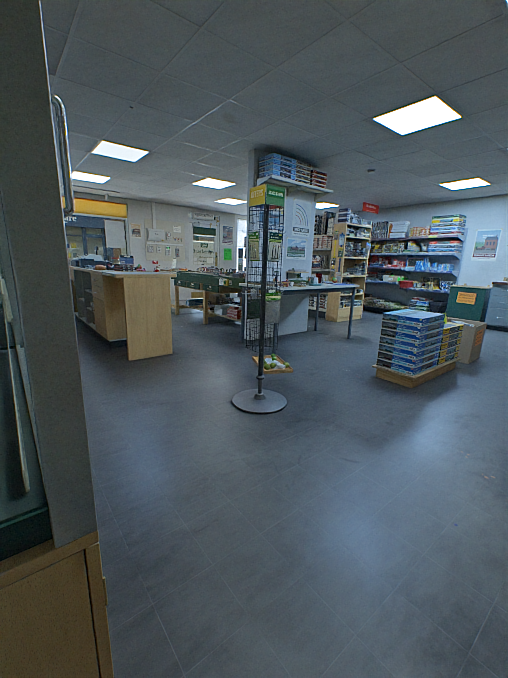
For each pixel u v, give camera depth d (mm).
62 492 385
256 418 2224
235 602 1021
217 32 1901
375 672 855
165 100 2733
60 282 338
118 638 915
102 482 1547
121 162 4546
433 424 2213
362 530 1312
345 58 2104
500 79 2288
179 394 2582
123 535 1255
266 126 3197
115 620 960
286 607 1010
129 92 2618
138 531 1275
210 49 2056
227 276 4913
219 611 993
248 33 1901
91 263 4799
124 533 1264
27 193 306
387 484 1592
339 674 849
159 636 923
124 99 2732
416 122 3009
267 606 1011
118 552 1182
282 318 4736
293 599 1035
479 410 2452
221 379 2936
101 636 465
